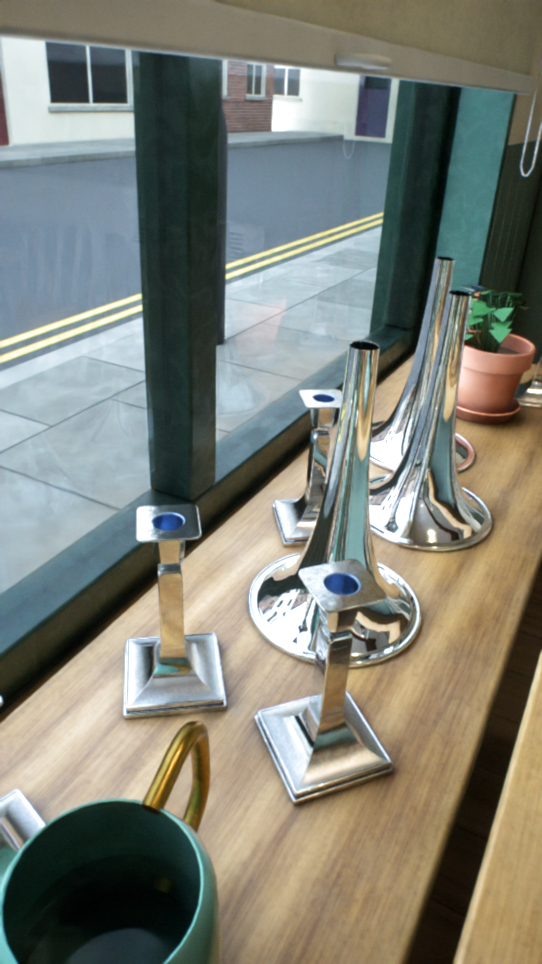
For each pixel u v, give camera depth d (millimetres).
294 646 623
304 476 905
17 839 436
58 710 553
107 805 359
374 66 488
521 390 1171
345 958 403
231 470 812
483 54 839
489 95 1138
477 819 1167
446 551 772
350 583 466
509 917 304
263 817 480
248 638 636
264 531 790
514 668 1483
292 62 437
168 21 326
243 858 453
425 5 630
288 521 788
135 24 308
